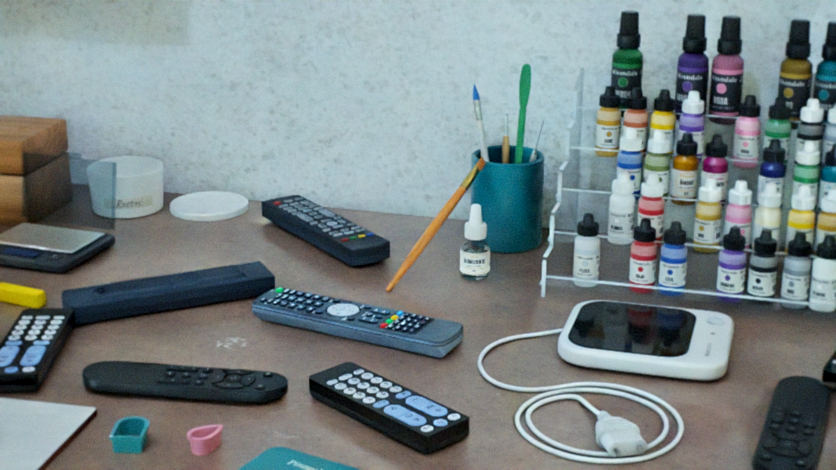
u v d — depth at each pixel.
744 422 1.111
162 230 1.562
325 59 1.599
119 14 1.657
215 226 1.576
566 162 1.425
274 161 1.660
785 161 1.377
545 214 1.583
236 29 1.619
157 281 1.339
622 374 1.197
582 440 1.081
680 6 1.464
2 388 1.154
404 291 1.384
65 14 1.678
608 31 1.495
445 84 1.567
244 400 1.132
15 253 1.451
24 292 1.340
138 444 1.057
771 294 1.313
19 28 1.702
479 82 1.555
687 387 1.173
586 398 1.152
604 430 1.063
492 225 1.482
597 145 1.426
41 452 1.047
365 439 1.082
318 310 1.277
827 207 1.308
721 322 1.255
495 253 1.491
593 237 1.349
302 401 1.146
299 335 1.278
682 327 1.246
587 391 1.162
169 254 1.487
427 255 1.484
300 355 1.235
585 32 1.502
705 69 1.407
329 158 1.638
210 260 1.469
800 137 1.364
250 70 1.631
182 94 1.667
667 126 1.397
